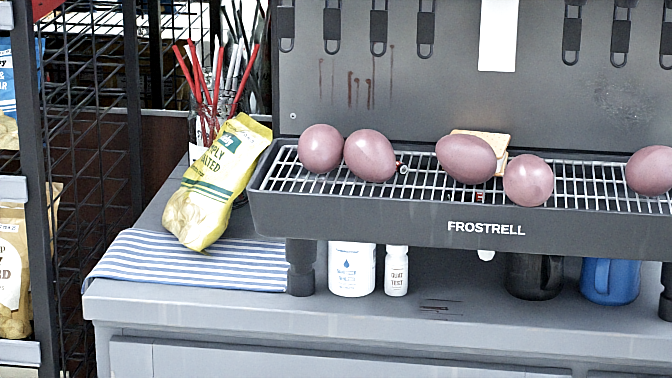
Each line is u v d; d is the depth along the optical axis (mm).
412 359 1746
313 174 1759
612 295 1725
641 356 1673
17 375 2075
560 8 1649
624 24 1570
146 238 1926
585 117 1694
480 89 1700
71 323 2489
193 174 1912
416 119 1727
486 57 1615
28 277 1885
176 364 1785
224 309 1732
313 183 1620
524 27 1664
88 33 2183
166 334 1795
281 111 1749
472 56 1686
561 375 1711
